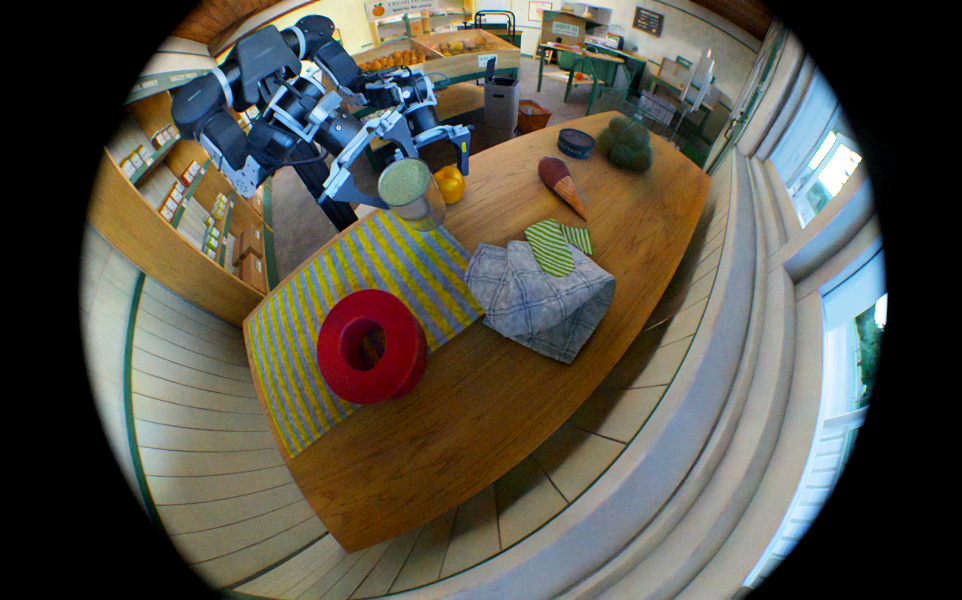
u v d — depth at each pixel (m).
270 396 0.266
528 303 0.292
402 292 0.346
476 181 0.456
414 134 0.325
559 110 2.230
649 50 1.984
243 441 0.483
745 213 0.219
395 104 0.318
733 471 0.061
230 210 0.848
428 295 0.343
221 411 0.462
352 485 0.222
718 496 0.055
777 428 0.053
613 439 0.226
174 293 0.414
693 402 0.118
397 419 0.271
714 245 0.356
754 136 0.296
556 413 0.272
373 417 0.271
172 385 0.247
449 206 0.426
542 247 0.365
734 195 0.253
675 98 2.391
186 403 0.284
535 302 0.294
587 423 0.325
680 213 0.431
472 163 0.486
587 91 2.776
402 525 0.199
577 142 0.475
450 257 0.371
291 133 0.182
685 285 0.402
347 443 0.251
